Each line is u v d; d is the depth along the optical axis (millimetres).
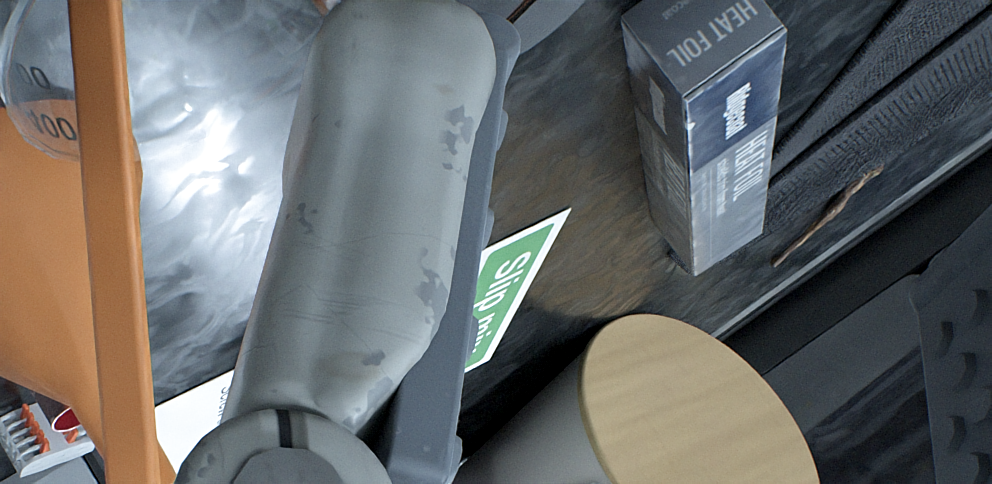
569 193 800
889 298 3561
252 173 566
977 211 3486
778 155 953
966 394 96
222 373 743
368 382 72
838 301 3620
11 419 638
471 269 78
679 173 736
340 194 79
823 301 3641
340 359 73
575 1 542
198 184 549
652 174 814
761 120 699
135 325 294
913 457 3510
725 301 1304
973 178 3512
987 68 1037
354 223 78
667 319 1157
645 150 785
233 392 75
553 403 1096
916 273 3596
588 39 633
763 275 1297
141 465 293
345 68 82
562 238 865
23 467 629
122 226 294
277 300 75
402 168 79
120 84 295
